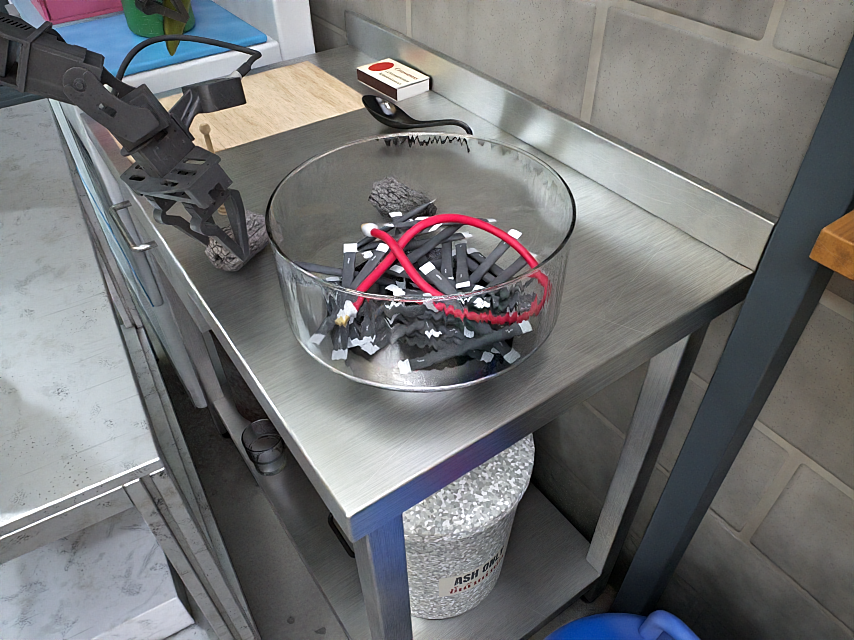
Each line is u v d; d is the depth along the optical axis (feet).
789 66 1.833
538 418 1.776
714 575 3.082
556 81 2.642
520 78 2.816
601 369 1.838
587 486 3.750
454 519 2.663
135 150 1.809
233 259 2.105
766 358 2.086
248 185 2.614
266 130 2.981
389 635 2.234
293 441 1.662
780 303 1.959
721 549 2.961
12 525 1.773
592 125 2.575
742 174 2.104
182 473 4.093
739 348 2.163
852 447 2.163
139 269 4.044
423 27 3.264
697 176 2.256
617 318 1.971
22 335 2.333
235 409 4.535
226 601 2.573
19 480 1.860
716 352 2.511
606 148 2.459
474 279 1.902
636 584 3.352
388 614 2.121
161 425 4.389
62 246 2.755
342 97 3.246
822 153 1.667
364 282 1.731
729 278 2.108
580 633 2.480
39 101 3.952
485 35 2.892
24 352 2.265
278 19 3.655
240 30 3.734
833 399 2.153
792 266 1.874
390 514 1.590
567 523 3.825
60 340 2.309
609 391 3.201
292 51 3.809
